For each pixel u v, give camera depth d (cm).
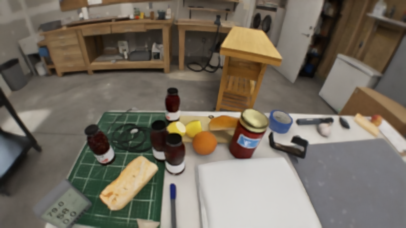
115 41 285.7
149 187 39.5
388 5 128.7
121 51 288.9
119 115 61.6
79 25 206.8
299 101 224.8
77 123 159.6
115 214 33.0
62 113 171.5
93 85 228.2
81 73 264.6
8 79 195.1
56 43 210.7
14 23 192.6
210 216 33.3
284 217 32.5
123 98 202.2
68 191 26.0
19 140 108.4
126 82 237.7
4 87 191.6
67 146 133.6
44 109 175.7
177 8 254.4
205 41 298.0
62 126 154.0
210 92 224.8
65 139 140.1
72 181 37.9
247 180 40.4
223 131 57.9
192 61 322.1
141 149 49.2
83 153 45.7
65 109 178.0
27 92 209.6
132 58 250.7
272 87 253.5
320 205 35.6
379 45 160.6
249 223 31.5
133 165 40.4
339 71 195.5
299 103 220.0
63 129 150.6
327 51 275.9
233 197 35.9
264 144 54.0
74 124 158.0
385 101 105.4
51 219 23.0
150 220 33.0
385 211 30.6
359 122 66.4
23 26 215.5
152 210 34.9
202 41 297.3
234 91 156.8
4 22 170.6
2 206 76.9
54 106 181.9
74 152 129.3
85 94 207.1
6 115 160.1
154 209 35.2
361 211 32.3
